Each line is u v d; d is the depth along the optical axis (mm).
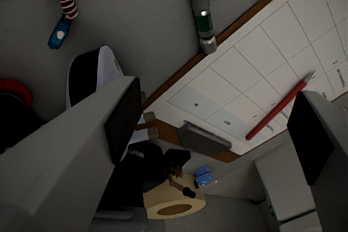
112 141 70
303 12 181
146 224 283
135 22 172
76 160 53
